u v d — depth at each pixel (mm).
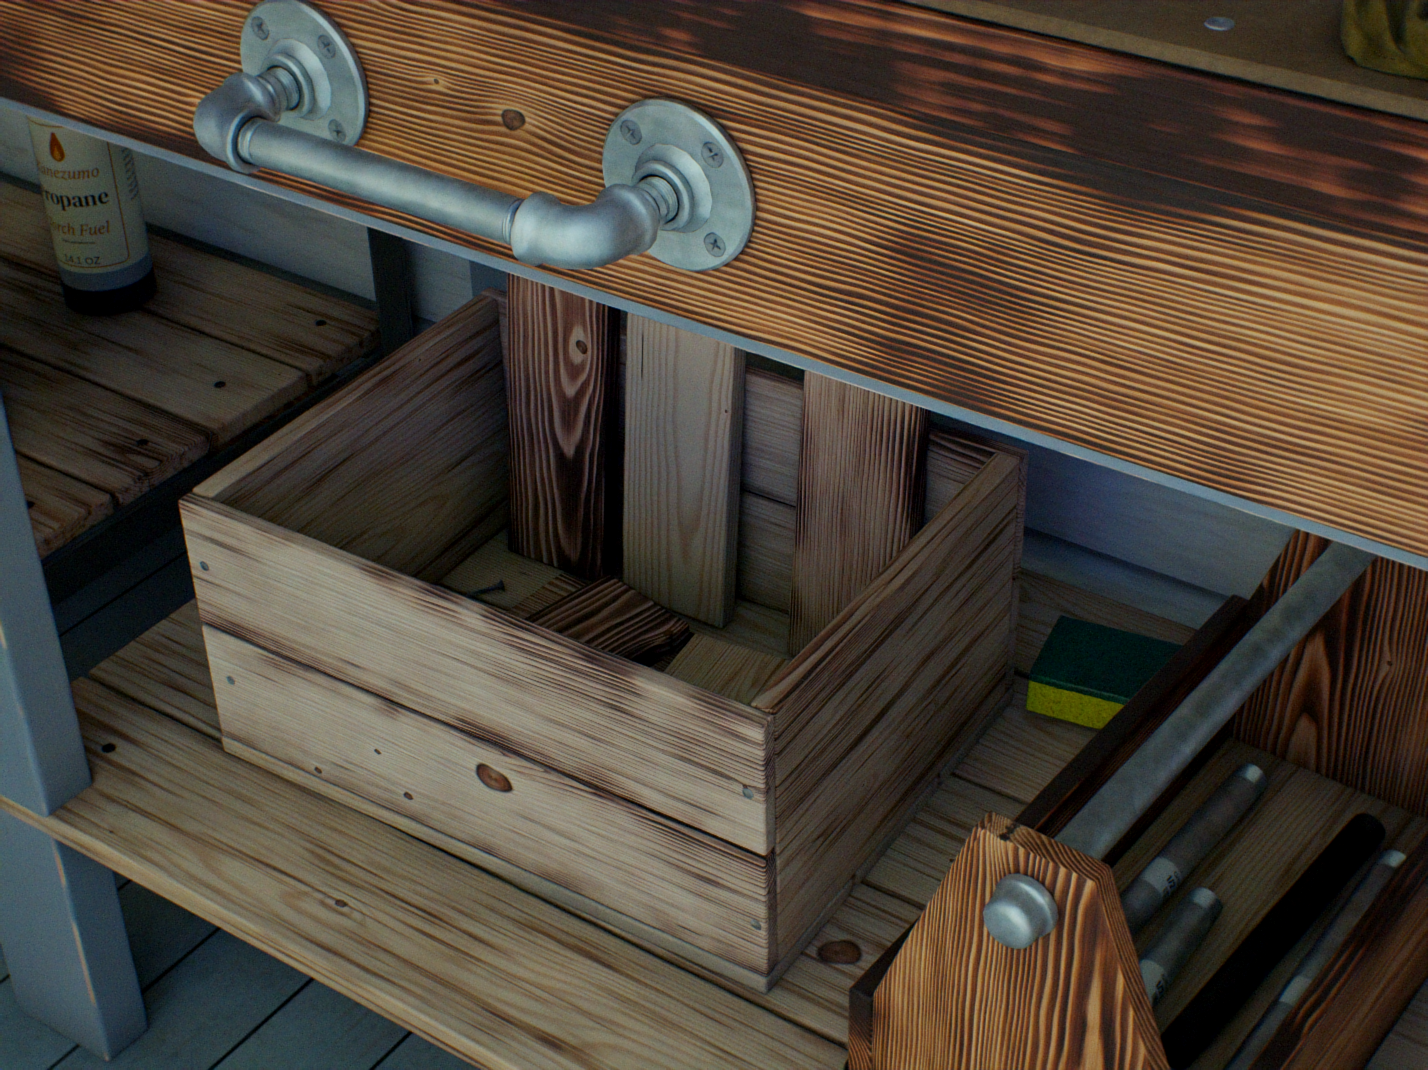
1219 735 1393
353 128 894
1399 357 683
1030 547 1611
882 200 767
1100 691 1415
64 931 1457
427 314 1864
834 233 786
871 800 1304
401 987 1269
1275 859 1316
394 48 866
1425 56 633
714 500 1466
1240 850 1322
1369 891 1263
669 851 1242
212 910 1329
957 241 757
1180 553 1537
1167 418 743
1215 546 1517
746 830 1197
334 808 1393
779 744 1172
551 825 1289
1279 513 763
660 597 1526
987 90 698
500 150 860
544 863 1311
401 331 1837
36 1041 1535
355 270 1890
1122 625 1524
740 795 1186
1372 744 1338
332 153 825
